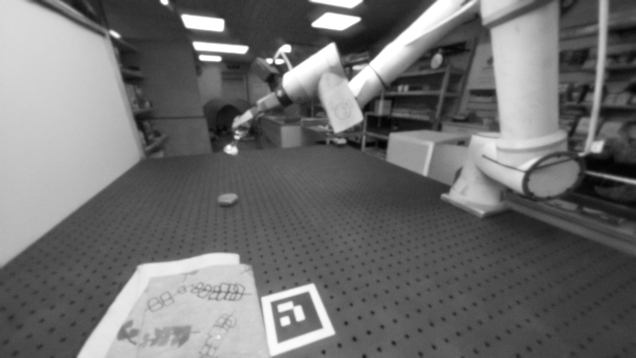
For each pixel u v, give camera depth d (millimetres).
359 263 454
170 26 3722
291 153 1347
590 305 363
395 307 358
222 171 1014
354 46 5112
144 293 340
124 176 945
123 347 273
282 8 2953
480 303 366
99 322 319
